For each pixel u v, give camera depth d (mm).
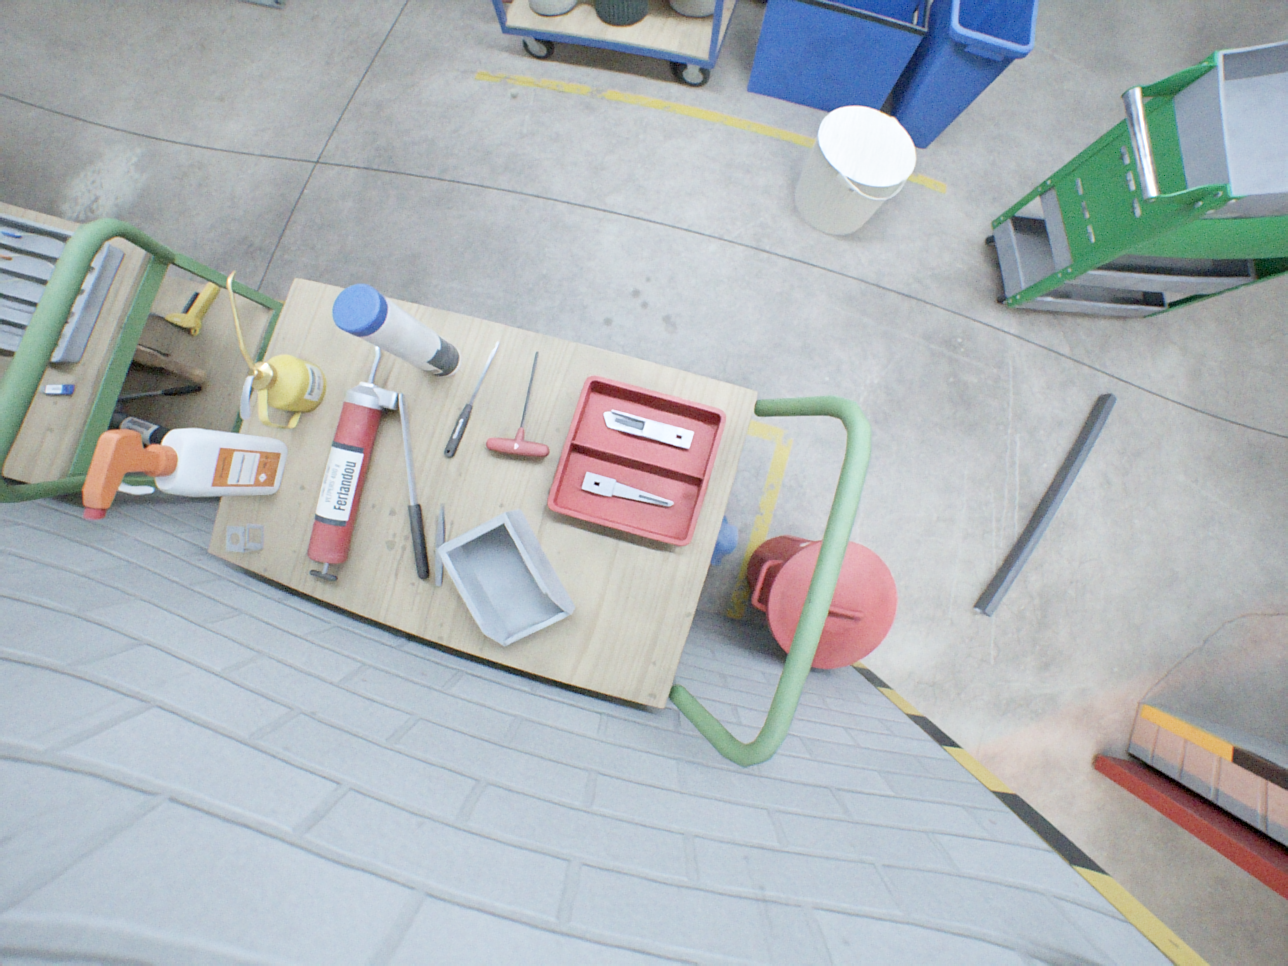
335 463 626
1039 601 1484
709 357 1552
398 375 695
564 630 665
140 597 532
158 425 967
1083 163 1090
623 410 685
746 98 1638
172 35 1681
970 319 1566
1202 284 1188
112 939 227
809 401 605
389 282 1575
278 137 1634
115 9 1689
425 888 296
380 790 381
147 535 715
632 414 685
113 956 222
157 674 413
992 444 1530
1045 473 1521
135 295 701
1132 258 1260
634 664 661
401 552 673
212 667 458
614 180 1605
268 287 1577
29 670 371
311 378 655
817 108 1628
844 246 1586
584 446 673
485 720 560
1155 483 1518
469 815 387
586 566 672
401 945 252
